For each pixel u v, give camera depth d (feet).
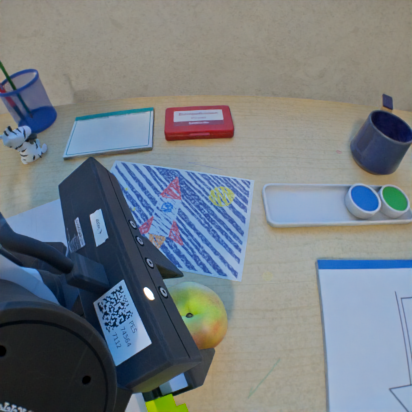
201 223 1.080
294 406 0.706
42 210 1.080
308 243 1.029
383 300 0.857
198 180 1.203
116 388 0.222
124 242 0.355
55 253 0.256
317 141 1.360
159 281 0.372
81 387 0.193
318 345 0.812
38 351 0.169
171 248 1.020
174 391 0.506
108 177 0.493
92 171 0.454
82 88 2.005
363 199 1.067
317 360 0.784
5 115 1.569
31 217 1.060
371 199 1.066
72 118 1.492
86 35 1.619
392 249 1.002
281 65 1.871
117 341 0.279
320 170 1.243
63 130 1.431
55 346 0.181
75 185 0.458
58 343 0.183
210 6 1.498
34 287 0.296
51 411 0.167
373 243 1.021
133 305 0.294
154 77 1.969
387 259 0.978
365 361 0.743
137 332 0.275
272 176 1.219
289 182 1.200
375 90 1.985
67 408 0.179
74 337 0.195
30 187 1.198
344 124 1.454
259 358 0.798
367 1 1.364
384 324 0.807
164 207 1.124
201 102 1.541
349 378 0.718
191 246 1.024
